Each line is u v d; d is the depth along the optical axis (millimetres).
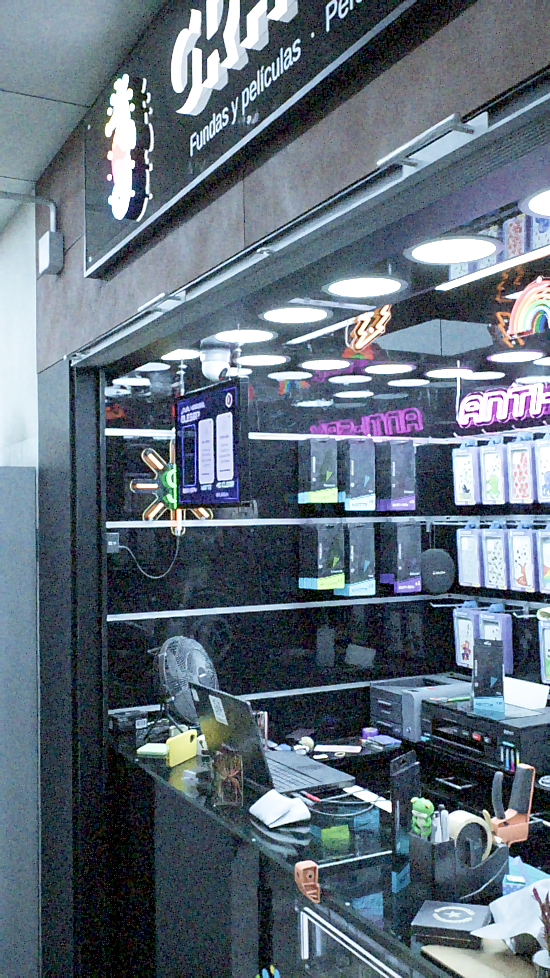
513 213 1589
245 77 1530
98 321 2372
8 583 2933
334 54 1280
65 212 2657
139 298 2094
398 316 3121
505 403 3175
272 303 2010
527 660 3121
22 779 2931
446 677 3357
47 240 2652
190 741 2568
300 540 3186
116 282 2241
